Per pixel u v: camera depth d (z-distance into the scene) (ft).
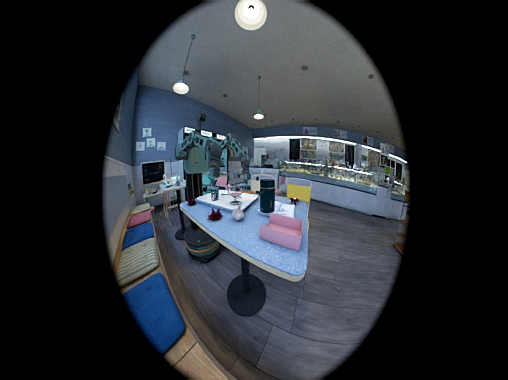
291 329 1.579
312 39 2.821
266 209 1.505
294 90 8.456
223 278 2.983
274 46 4.103
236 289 2.607
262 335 1.530
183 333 0.592
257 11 1.058
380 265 1.889
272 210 1.530
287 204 1.977
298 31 2.666
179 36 2.035
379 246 2.798
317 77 5.749
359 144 11.713
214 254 3.706
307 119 14.287
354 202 7.805
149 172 6.114
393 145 6.372
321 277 2.797
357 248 3.458
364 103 5.140
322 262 3.412
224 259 3.786
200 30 2.349
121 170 2.034
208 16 1.731
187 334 0.606
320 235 5.175
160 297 0.752
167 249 3.439
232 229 1.204
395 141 5.321
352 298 1.633
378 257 2.289
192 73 5.455
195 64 4.701
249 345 1.316
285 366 0.853
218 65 5.528
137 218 2.233
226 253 4.111
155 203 7.016
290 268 0.700
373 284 1.508
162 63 2.996
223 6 1.450
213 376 0.308
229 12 1.840
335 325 1.261
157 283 0.903
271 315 1.983
